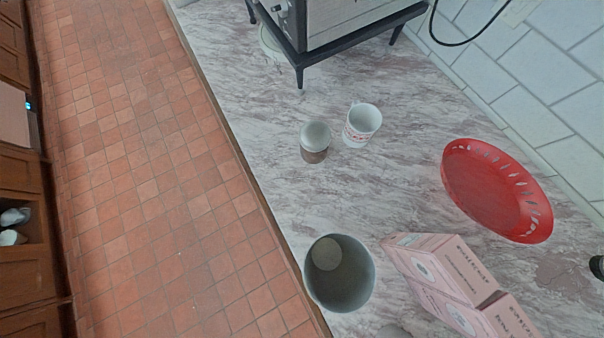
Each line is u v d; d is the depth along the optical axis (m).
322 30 0.365
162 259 1.268
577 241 0.404
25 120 1.443
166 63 1.787
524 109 0.432
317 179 0.461
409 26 0.577
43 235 1.213
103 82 1.738
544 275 0.387
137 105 1.649
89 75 1.769
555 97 0.382
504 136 0.481
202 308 1.176
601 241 0.402
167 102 1.650
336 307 0.243
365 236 0.419
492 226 0.416
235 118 0.520
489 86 0.470
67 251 1.303
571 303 0.371
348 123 0.410
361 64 0.563
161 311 1.178
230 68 0.574
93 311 1.189
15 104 1.435
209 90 0.552
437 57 0.549
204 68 0.577
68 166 1.494
